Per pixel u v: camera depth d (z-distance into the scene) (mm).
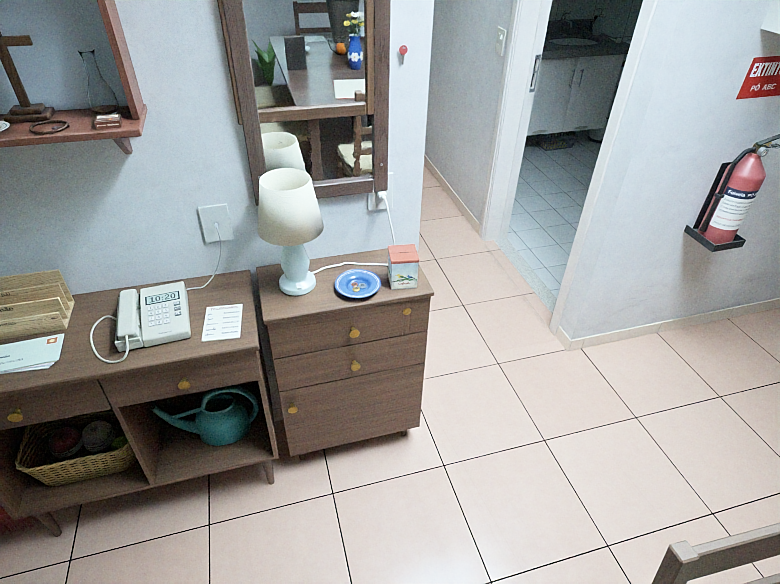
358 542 1748
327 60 1323
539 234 3293
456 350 2468
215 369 1418
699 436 2114
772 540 869
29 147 1266
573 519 1827
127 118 1194
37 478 1607
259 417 1881
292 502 1855
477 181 3180
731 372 2395
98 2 1040
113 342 1381
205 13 1198
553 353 2466
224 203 1494
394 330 1626
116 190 1386
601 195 2063
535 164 4102
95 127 1149
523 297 2792
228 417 1726
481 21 2809
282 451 2018
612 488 1924
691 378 2360
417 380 1810
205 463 1731
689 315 2593
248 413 1894
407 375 1778
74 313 1467
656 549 1752
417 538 1763
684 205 2099
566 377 2349
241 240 1582
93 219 1417
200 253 1570
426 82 1442
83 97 1221
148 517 1803
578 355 2460
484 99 2918
